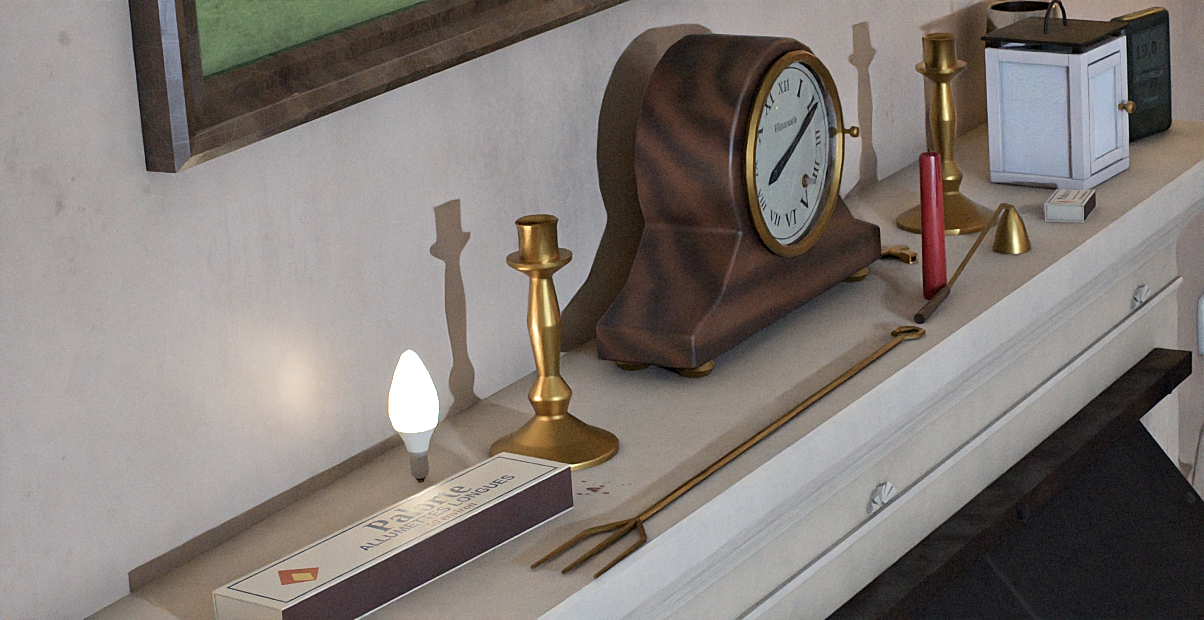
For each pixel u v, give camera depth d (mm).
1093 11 3299
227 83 1902
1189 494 2857
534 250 2055
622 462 2080
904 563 2417
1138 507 2787
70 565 1834
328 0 2015
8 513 1778
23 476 1788
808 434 2113
